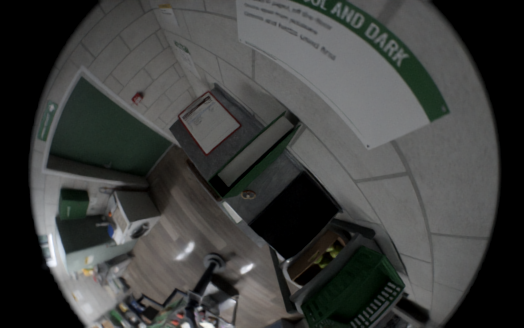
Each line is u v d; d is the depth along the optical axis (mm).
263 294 1950
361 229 550
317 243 865
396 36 61
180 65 1000
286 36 198
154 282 1792
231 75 519
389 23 55
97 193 942
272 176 707
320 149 457
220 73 577
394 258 439
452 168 83
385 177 276
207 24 289
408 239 284
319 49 179
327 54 177
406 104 124
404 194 236
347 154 357
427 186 156
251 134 727
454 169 79
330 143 390
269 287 1978
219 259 1962
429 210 166
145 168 1950
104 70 361
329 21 116
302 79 277
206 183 1282
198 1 186
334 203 667
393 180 253
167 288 1808
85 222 708
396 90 125
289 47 220
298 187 703
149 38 503
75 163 522
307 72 249
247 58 353
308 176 666
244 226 1282
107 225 1066
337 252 791
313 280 514
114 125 918
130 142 1316
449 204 102
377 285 489
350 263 491
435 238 155
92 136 674
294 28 169
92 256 628
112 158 1137
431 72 54
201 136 708
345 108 247
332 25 120
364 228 537
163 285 1810
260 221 674
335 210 662
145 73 759
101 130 767
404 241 311
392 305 461
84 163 680
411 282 348
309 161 593
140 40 451
